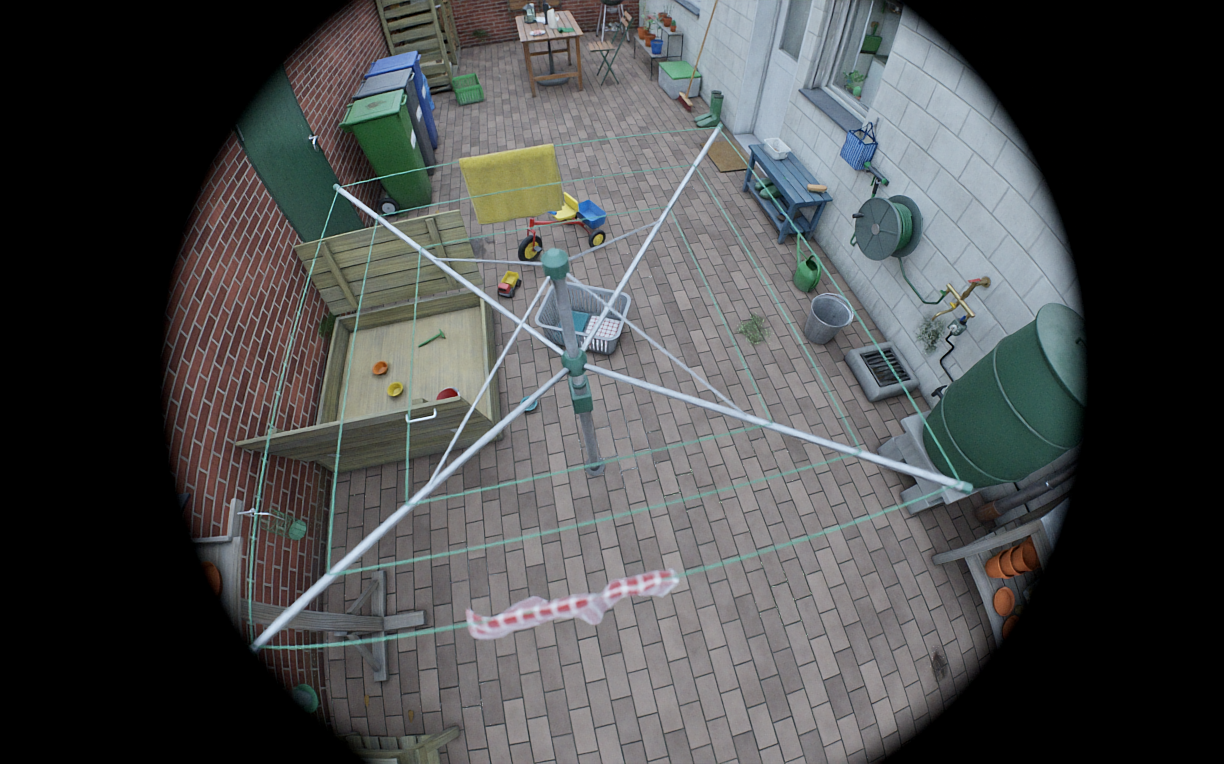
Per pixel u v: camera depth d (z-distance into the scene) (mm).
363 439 1980
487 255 3421
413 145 3387
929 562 2089
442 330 2862
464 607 2011
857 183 2852
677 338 2937
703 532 2221
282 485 1920
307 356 2370
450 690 1799
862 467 2408
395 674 1825
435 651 1895
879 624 1935
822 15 2642
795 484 2358
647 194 3870
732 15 3820
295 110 2451
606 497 2326
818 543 2174
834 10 2575
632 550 2173
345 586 2043
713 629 1959
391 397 2567
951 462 1823
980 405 1591
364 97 3246
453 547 2175
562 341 2850
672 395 1236
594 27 6609
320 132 2829
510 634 1948
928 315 2494
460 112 4937
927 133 2148
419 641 1915
